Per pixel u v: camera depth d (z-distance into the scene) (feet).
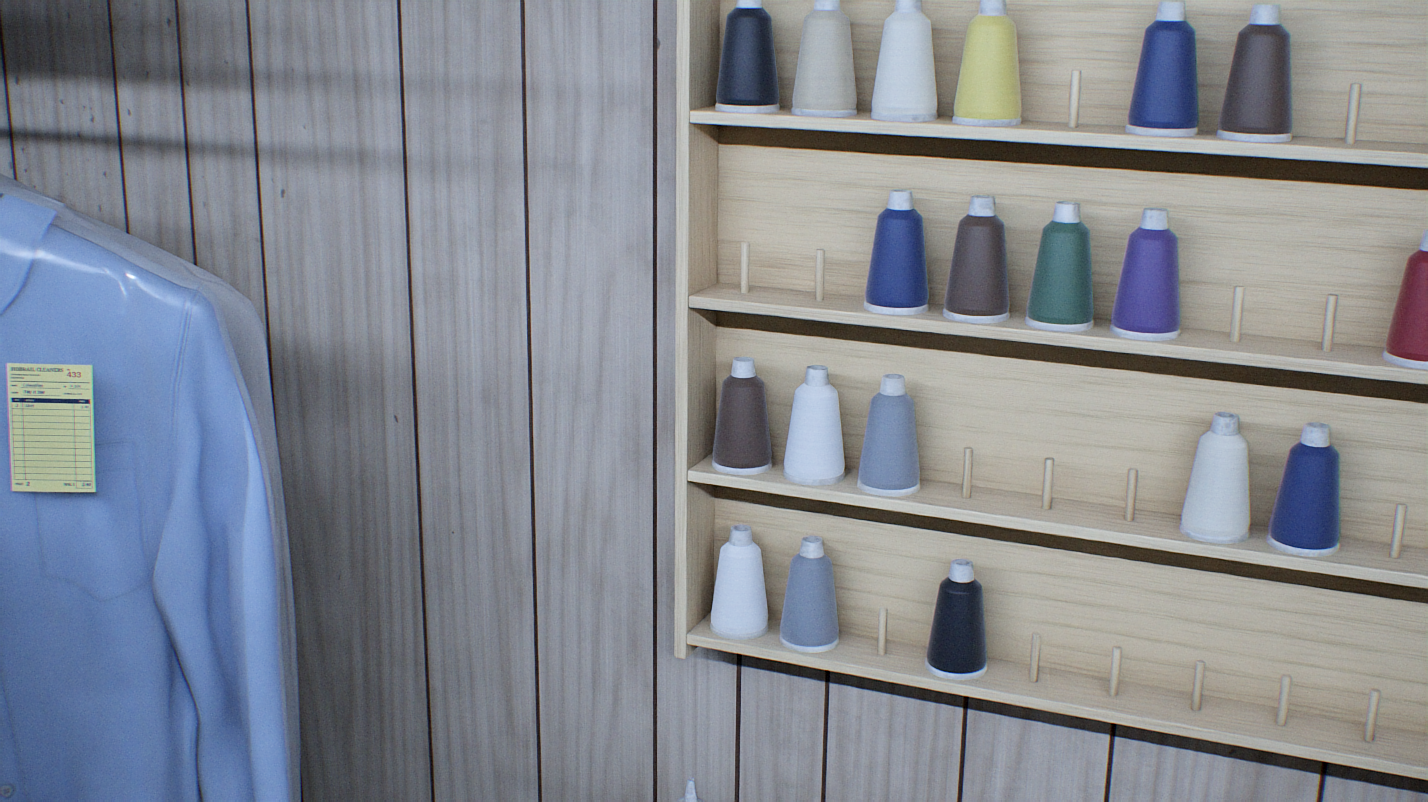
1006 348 5.055
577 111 5.478
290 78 5.905
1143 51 4.506
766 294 5.203
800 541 5.515
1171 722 4.897
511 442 5.926
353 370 6.128
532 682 6.168
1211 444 4.694
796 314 5.040
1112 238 4.838
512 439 5.921
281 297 6.176
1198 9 4.576
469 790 6.431
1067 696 5.063
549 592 6.030
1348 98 4.478
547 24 5.440
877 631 5.486
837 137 5.098
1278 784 5.103
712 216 5.284
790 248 5.257
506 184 5.659
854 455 5.354
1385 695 4.858
